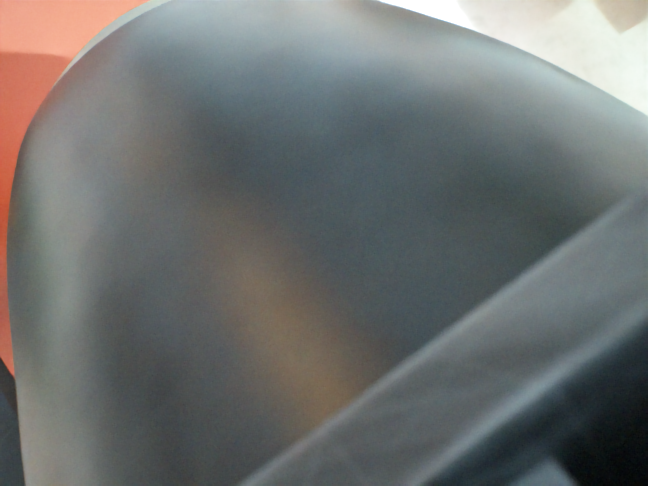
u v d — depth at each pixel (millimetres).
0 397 169
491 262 76
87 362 92
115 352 89
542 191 82
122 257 95
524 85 97
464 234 79
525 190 82
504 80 97
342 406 71
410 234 80
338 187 86
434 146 88
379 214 83
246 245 86
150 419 82
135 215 97
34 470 99
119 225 98
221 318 83
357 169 87
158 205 95
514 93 95
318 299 79
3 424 168
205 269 87
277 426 73
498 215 80
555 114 92
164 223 93
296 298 80
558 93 97
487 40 110
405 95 94
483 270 76
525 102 94
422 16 117
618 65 334
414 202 83
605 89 333
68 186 111
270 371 77
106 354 90
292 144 92
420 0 342
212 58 110
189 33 118
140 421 83
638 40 334
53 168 117
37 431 98
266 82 101
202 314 84
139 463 81
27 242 116
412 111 92
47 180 117
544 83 99
